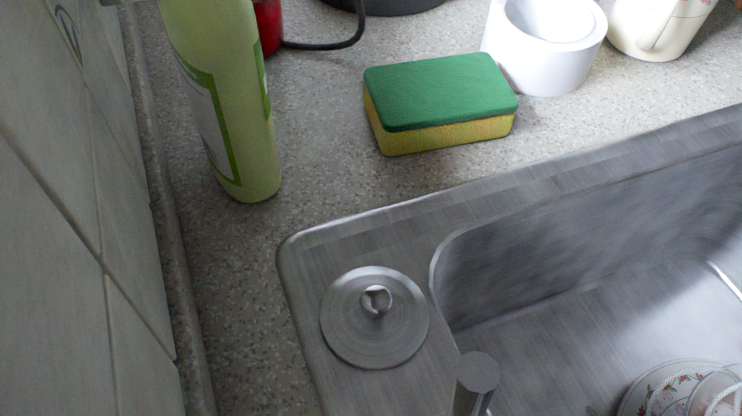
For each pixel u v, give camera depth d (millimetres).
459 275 419
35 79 165
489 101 402
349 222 366
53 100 178
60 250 144
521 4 483
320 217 373
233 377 303
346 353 306
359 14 446
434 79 415
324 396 295
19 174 131
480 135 416
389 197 386
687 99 468
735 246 536
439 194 385
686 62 500
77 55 234
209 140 335
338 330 312
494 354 495
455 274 413
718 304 539
